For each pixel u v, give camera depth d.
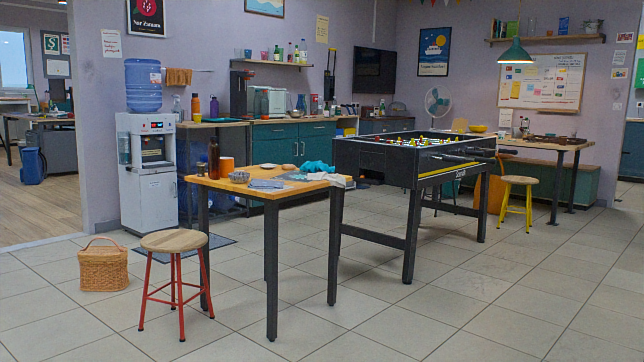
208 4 4.286
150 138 3.734
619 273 3.246
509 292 2.885
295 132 4.628
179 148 4.275
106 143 3.766
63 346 2.161
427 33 6.300
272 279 2.177
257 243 3.664
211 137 2.296
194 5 4.180
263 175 2.473
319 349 2.195
